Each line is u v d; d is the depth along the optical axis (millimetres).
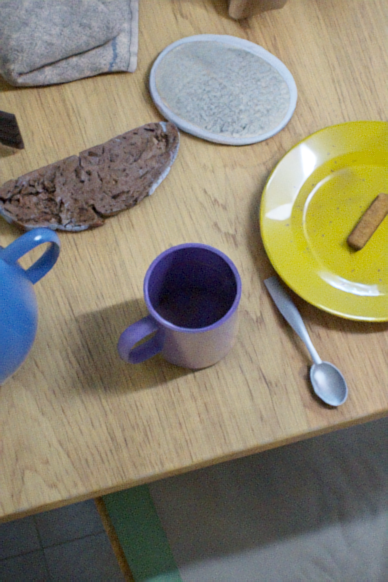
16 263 1383
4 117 1439
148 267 1362
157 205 1488
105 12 1514
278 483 1680
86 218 1471
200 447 1400
